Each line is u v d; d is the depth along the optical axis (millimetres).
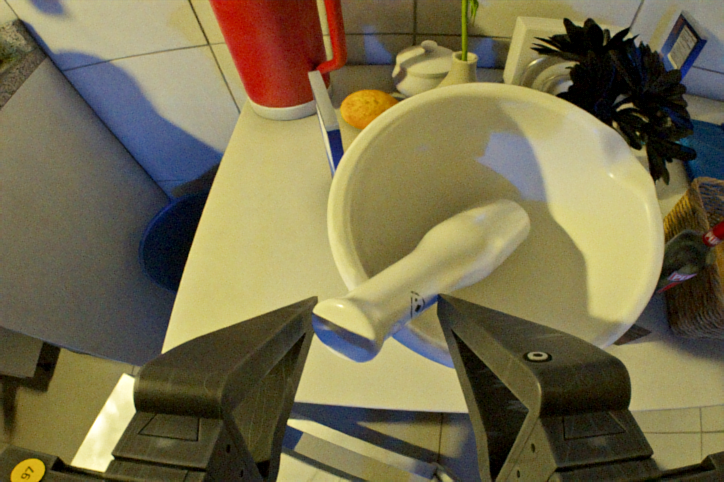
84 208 713
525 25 381
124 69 589
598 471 53
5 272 535
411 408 332
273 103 479
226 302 397
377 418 1010
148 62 575
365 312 114
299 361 123
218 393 71
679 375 309
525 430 71
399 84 470
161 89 639
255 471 86
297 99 475
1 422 1084
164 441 66
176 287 939
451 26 476
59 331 660
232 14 350
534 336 87
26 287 581
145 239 860
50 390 1127
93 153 717
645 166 423
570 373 67
